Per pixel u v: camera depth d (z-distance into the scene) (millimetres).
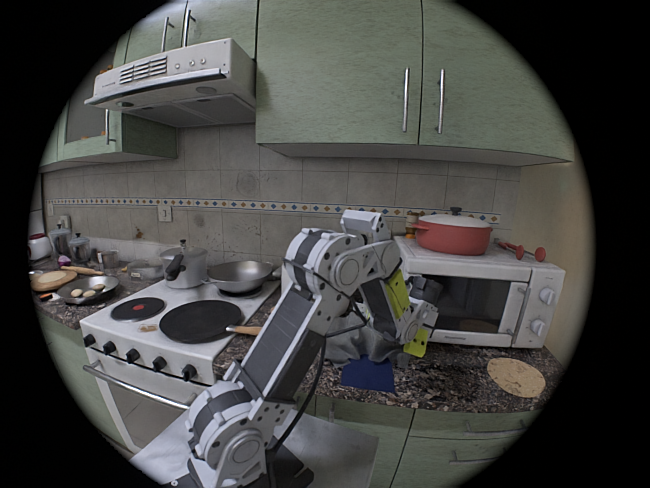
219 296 989
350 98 676
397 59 627
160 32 732
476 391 525
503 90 587
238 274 1139
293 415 445
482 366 610
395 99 653
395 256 340
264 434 265
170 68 617
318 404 618
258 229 1169
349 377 584
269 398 248
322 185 1063
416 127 659
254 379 276
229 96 710
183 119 954
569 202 874
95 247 1424
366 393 536
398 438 596
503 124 608
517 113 593
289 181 1088
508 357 639
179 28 717
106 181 1295
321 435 404
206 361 629
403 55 621
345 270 278
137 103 737
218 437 225
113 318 760
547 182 882
